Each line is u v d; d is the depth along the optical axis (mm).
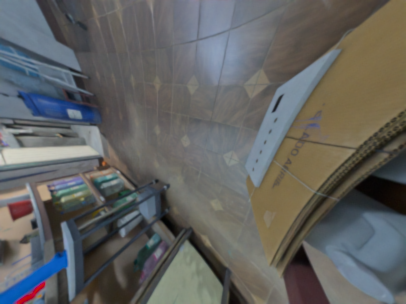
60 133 3715
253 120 716
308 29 554
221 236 1091
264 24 627
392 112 205
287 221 309
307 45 557
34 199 1709
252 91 691
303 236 299
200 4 801
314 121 324
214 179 1005
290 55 585
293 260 350
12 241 1698
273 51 616
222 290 1001
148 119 1463
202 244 1290
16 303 1028
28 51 2084
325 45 535
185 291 954
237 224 953
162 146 1401
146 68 1256
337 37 522
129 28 1262
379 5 488
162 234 1398
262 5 627
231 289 1138
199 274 1037
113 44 1505
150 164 1687
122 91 1690
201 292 966
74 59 2251
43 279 866
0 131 3075
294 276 319
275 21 605
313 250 698
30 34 2007
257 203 508
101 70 1881
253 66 670
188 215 1354
